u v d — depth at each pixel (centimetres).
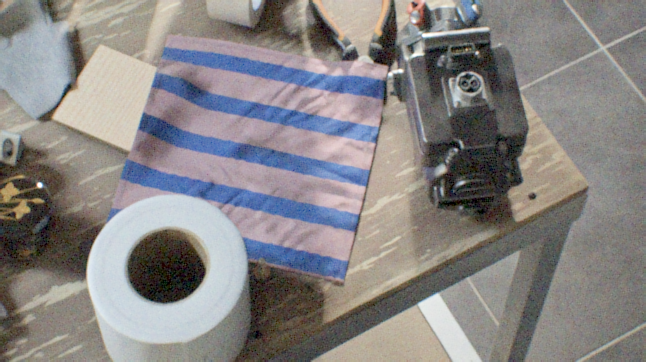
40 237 128.0
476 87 125.3
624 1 253.7
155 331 115.9
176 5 149.9
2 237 126.7
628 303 218.5
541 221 137.5
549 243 145.1
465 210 131.3
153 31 147.8
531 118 141.9
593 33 249.4
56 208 135.1
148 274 126.6
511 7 252.7
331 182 136.9
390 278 131.1
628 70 244.7
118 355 121.8
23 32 146.2
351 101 142.4
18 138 136.7
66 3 149.8
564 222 141.2
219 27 148.2
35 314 128.5
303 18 149.1
